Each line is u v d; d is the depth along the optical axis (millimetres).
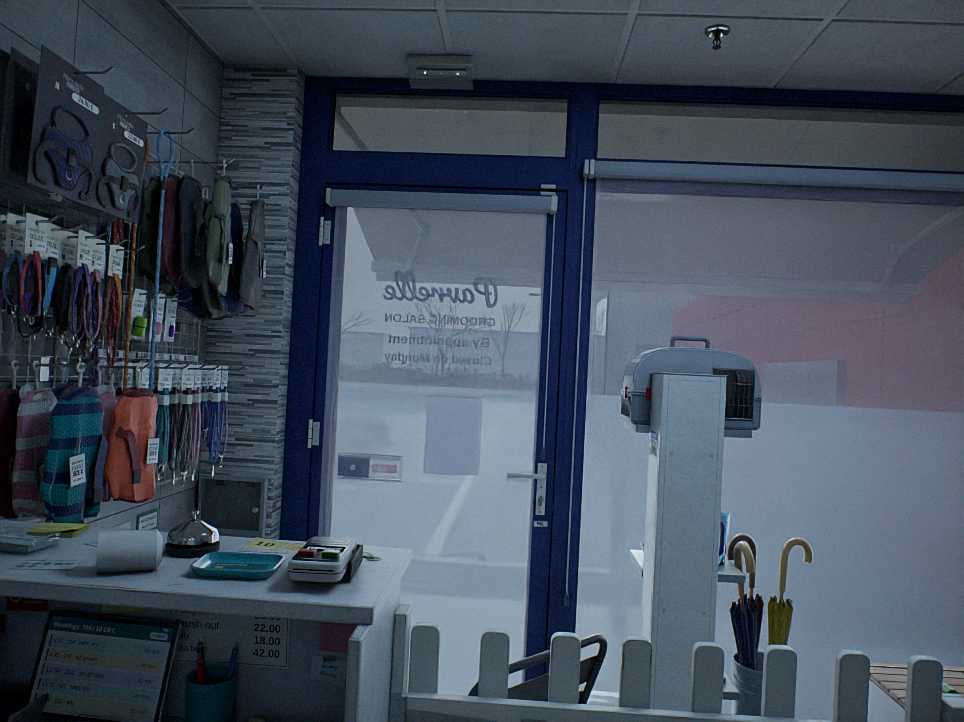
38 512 1457
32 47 1684
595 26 2311
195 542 1152
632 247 4114
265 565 1112
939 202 2678
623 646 1144
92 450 1509
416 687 1162
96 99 1587
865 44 2326
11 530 1260
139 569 1050
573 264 2735
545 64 2613
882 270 4177
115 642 1163
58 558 1104
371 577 1095
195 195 2135
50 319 1805
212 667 1184
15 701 1131
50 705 1135
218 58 2691
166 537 1274
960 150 3107
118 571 1042
